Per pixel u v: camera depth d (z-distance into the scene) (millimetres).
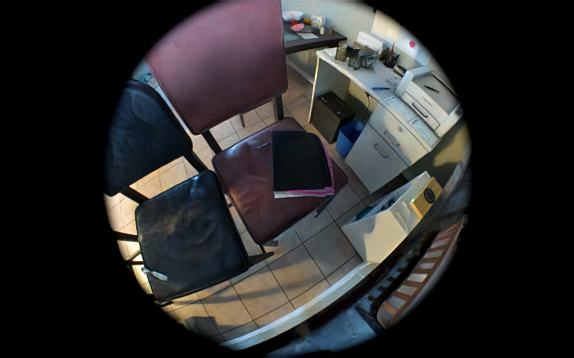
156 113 303
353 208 1241
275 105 607
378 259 841
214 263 411
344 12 957
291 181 504
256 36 349
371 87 772
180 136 388
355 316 126
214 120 467
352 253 1092
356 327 120
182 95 351
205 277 394
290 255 1093
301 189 494
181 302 897
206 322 847
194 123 432
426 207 554
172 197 492
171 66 283
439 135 626
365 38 890
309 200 506
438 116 587
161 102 305
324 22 1074
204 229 449
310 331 123
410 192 611
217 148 581
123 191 415
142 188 1293
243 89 447
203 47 300
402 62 859
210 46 309
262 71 439
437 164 996
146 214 464
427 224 172
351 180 1346
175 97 344
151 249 420
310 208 499
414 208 566
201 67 333
